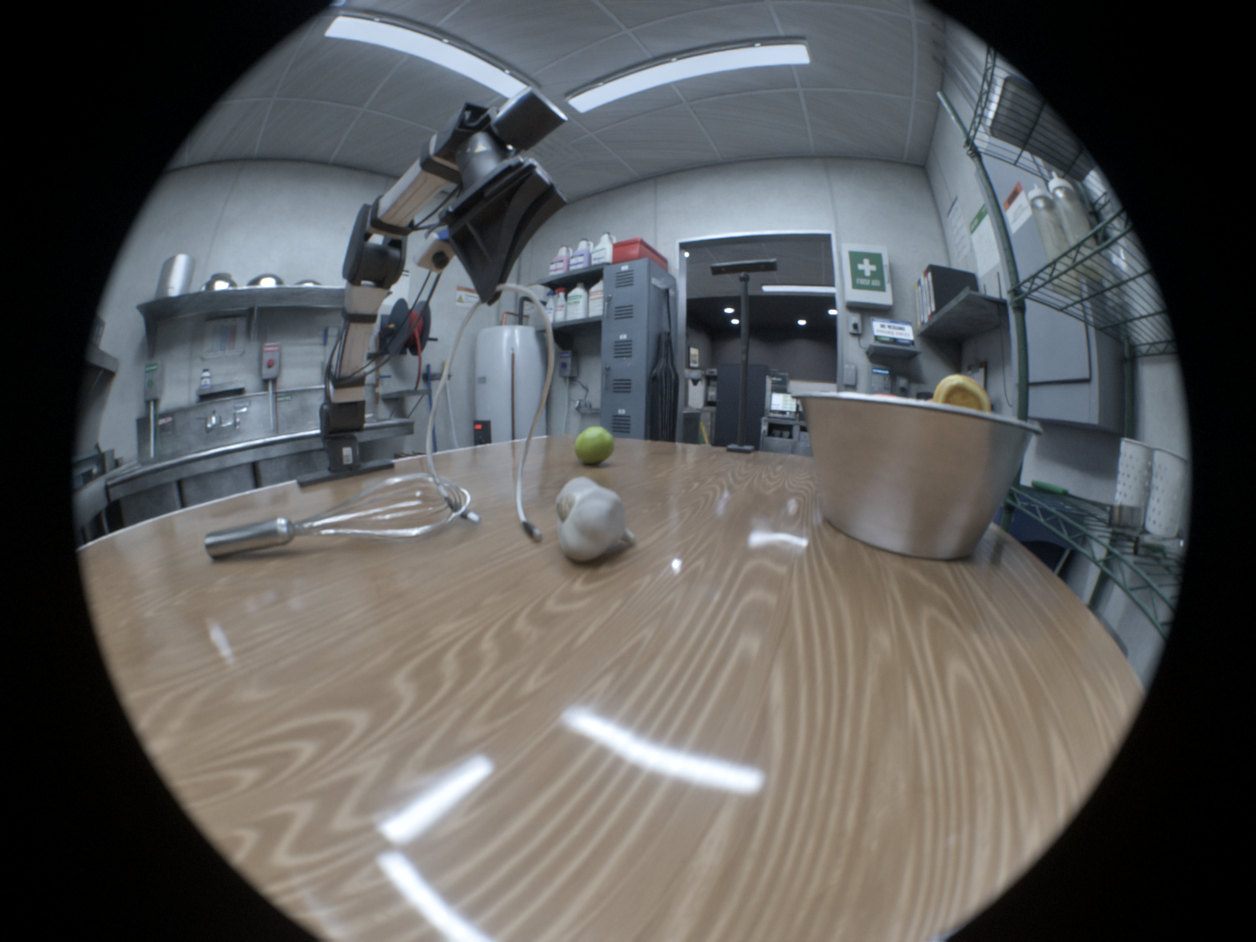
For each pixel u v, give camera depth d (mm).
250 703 60
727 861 52
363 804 51
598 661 147
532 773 85
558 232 2417
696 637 166
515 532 299
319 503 335
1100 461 255
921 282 1170
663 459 688
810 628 165
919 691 101
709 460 690
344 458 471
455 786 72
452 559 238
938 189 938
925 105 483
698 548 277
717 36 555
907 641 137
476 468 570
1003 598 144
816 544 278
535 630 167
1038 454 581
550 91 983
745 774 84
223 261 628
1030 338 460
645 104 1135
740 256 3329
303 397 1386
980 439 166
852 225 1404
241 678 69
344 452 469
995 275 700
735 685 130
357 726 82
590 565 245
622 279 1807
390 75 495
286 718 67
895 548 245
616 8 412
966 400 246
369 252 326
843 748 86
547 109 185
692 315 6337
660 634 169
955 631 132
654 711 117
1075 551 337
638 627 175
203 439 807
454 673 127
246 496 325
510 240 237
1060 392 360
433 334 2146
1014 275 270
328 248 1255
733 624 175
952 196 816
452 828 56
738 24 448
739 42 565
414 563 224
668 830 65
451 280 2154
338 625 138
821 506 389
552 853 55
